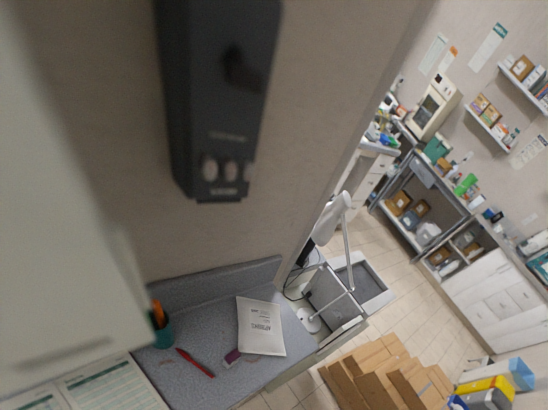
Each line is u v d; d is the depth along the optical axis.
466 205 2.689
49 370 0.157
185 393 0.443
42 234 0.085
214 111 0.195
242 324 0.537
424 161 2.711
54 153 0.069
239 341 0.526
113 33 0.161
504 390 2.067
